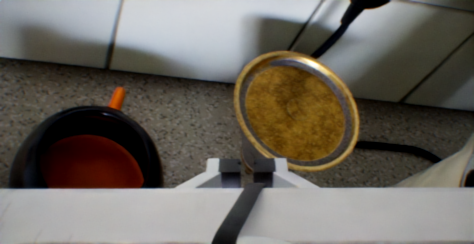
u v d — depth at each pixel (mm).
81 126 492
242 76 443
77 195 211
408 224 193
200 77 566
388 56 555
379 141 612
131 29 493
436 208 203
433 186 375
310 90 463
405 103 645
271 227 192
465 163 361
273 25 501
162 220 196
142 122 536
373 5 414
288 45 529
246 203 192
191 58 536
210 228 191
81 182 483
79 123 483
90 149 497
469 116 667
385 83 599
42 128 439
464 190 215
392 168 603
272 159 263
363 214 199
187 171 530
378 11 493
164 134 538
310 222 195
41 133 435
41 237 187
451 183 358
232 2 471
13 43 499
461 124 658
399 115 635
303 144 440
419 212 200
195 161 536
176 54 529
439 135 641
